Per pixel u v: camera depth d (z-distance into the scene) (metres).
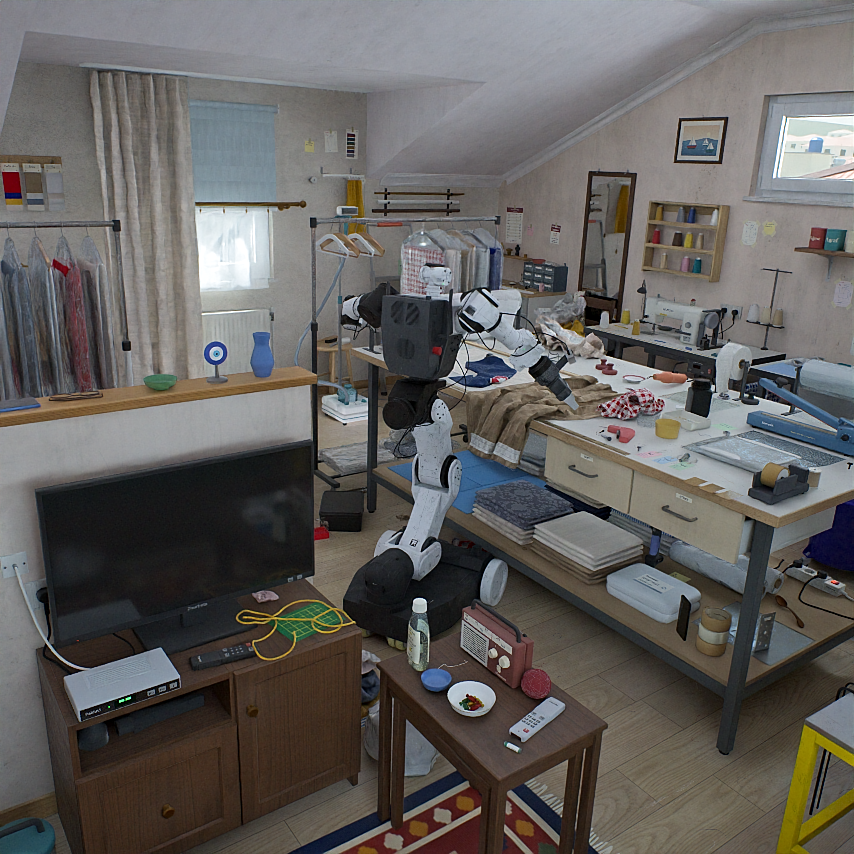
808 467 2.647
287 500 2.272
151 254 5.215
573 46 4.676
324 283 6.260
